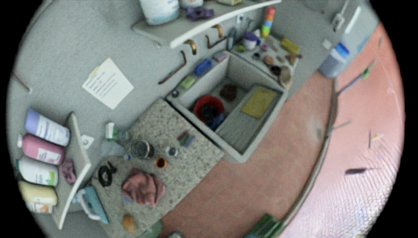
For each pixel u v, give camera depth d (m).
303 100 1.683
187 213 1.188
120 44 0.324
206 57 0.828
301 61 1.014
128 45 0.354
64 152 0.225
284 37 0.964
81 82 0.274
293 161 1.355
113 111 0.489
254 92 0.869
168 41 0.240
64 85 0.213
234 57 0.877
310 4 0.463
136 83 0.513
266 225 1.032
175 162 0.582
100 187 0.511
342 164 0.792
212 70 0.845
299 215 0.929
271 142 1.471
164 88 0.709
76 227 0.288
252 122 0.736
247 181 1.314
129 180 0.496
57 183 0.174
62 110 0.240
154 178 0.526
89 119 0.383
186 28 0.259
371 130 0.448
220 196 1.263
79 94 0.288
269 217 1.094
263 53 0.914
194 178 0.552
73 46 0.175
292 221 0.918
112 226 0.413
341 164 0.798
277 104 0.724
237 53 0.908
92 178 0.528
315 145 1.401
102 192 0.500
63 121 0.259
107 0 0.165
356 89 0.948
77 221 0.355
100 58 0.292
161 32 0.259
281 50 0.942
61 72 0.180
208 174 1.368
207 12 0.273
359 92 0.847
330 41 0.572
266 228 1.013
